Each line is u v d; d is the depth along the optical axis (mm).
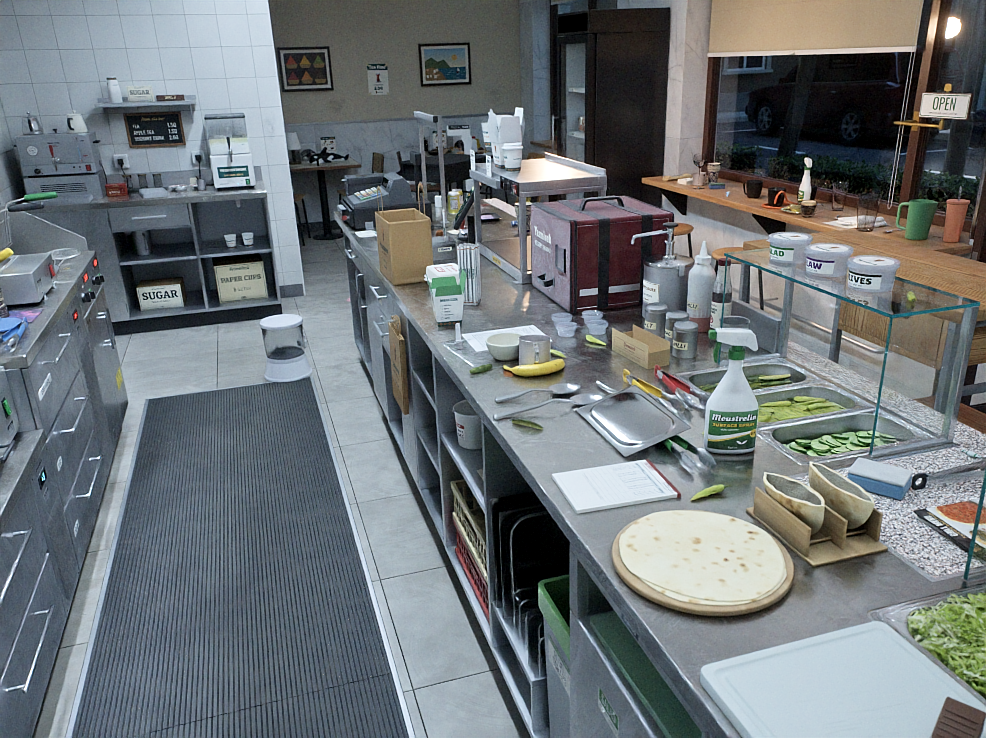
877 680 1075
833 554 1363
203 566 2981
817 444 1809
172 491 3509
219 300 5782
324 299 6257
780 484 1465
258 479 3586
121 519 3308
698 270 2409
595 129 5897
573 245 2596
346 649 2534
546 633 1858
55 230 3769
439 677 2404
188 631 2641
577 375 2168
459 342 2425
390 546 3054
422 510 3288
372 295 3748
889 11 4140
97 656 2548
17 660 2054
